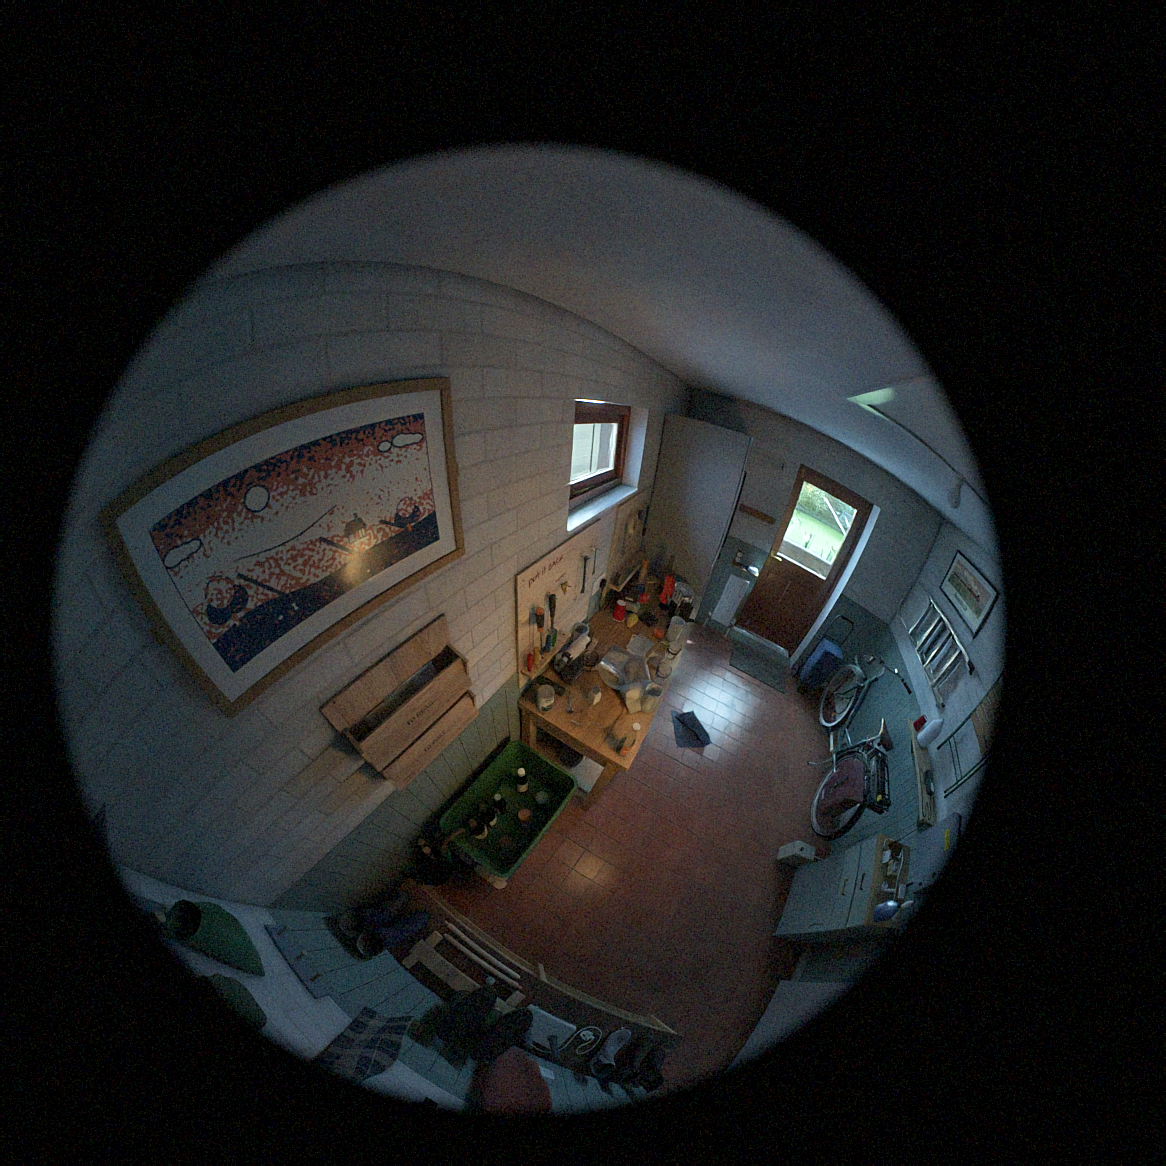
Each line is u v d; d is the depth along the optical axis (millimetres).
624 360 878
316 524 383
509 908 1304
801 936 650
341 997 316
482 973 761
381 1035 215
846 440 1007
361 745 583
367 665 603
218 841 322
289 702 457
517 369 552
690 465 1622
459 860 1330
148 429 97
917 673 963
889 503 1123
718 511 1671
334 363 273
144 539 150
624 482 1622
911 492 884
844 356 200
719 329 423
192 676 261
